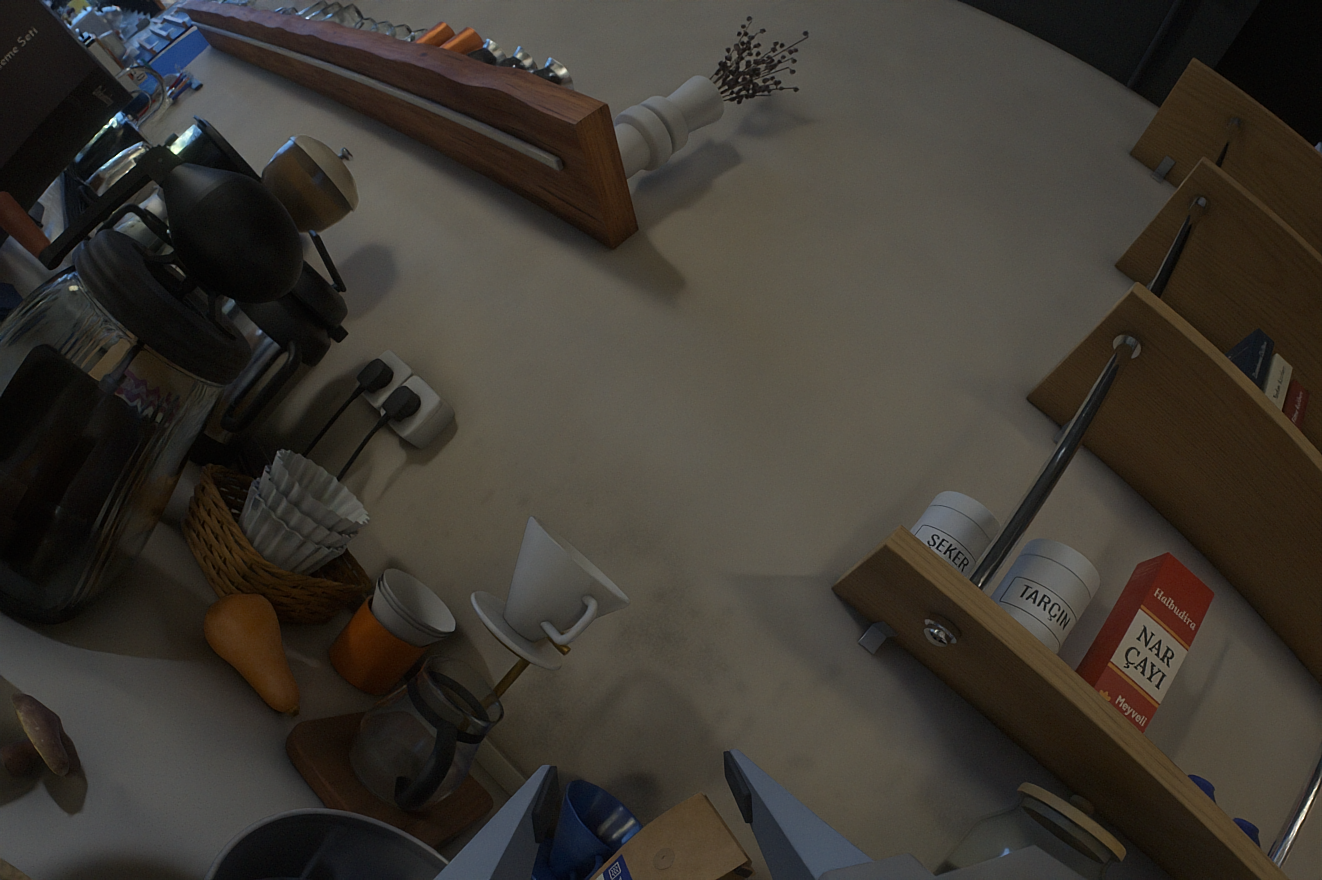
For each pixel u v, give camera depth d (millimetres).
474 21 1009
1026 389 674
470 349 724
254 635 351
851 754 575
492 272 758
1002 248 735
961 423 664
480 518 660
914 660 597
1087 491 636
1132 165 792
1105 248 735
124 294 190
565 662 612
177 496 450
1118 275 721
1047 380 613
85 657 224
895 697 588
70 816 151
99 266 178
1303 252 454
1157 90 822
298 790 319
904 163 786
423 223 800
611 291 735
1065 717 376
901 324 703
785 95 843
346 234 812
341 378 728
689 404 685
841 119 820
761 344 702
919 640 518
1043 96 846
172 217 214
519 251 766
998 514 633
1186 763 543
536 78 556
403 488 676
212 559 407
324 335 606
